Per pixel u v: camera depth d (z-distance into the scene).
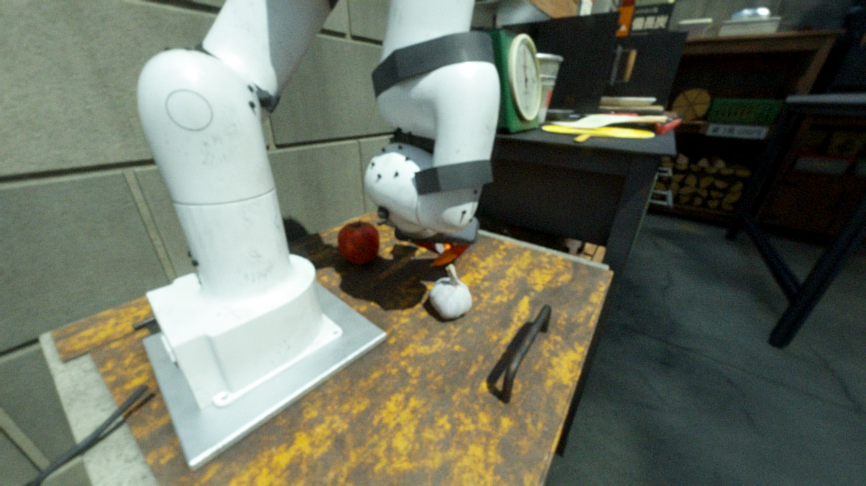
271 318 0.283
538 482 0.235
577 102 1.178
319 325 0.350
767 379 1.070
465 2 0.263
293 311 0.300
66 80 0.343
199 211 0.245
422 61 0.256
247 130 0.243
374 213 0.753
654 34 1.353
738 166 2.288
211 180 0.238
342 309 0.400
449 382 0.315
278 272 0.302
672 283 1.609
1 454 0.378
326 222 0.688
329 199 0.678
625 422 0.911
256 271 0.282
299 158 0.595
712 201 2.294
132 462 0.245
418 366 0.332
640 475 0.784
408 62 0.258
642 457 0.823
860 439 0.881
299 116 0.573
